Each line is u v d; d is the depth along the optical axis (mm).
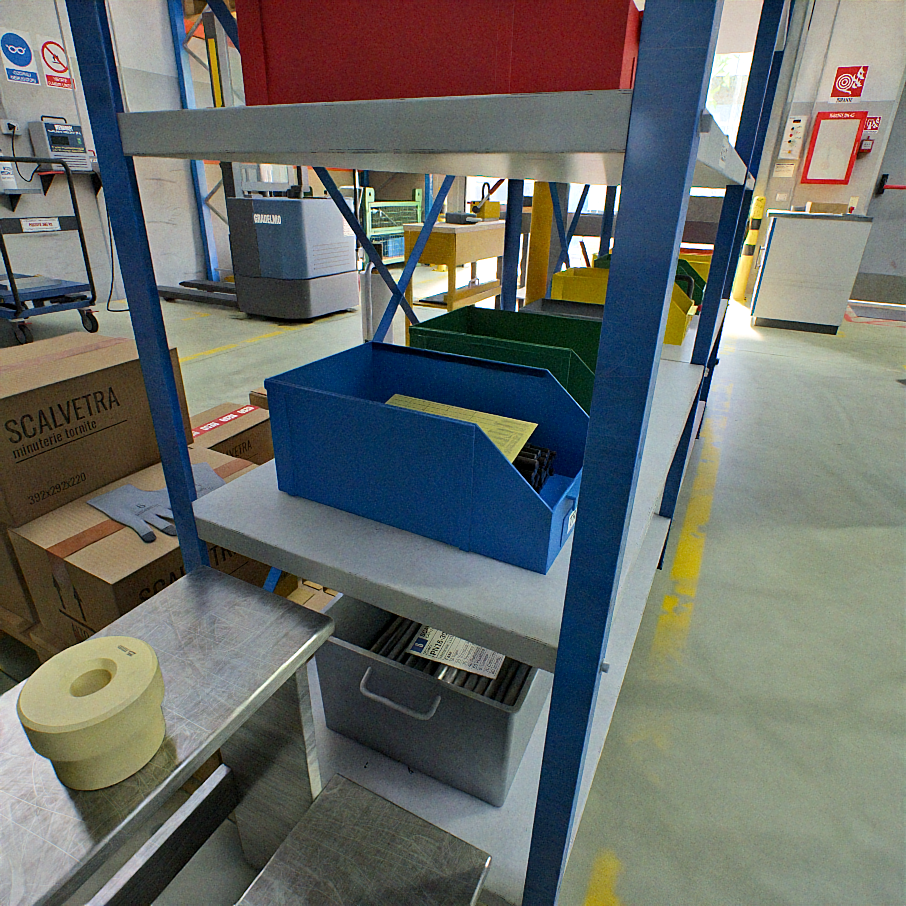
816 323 4110
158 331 590
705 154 402
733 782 952
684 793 932
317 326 3909
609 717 888
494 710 673
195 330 3724
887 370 3285
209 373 2902
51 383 950
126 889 600
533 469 659
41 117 3743
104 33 482
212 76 3561
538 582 554
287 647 535
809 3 4692
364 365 808
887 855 847
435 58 451
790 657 1215
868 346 3811
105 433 1060
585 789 779
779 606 1366
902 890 804
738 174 866
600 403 376
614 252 337
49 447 968
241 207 3728
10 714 458
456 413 736
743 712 1082
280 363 3091
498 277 3455
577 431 715
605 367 365
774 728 1051
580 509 412
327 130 395
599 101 315
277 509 665
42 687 396
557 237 1917
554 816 552
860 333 4174
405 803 755
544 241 2843
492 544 581
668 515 1443
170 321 3944
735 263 2029
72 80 3949
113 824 382
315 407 625
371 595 559
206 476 1118
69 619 955
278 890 569
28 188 3857
